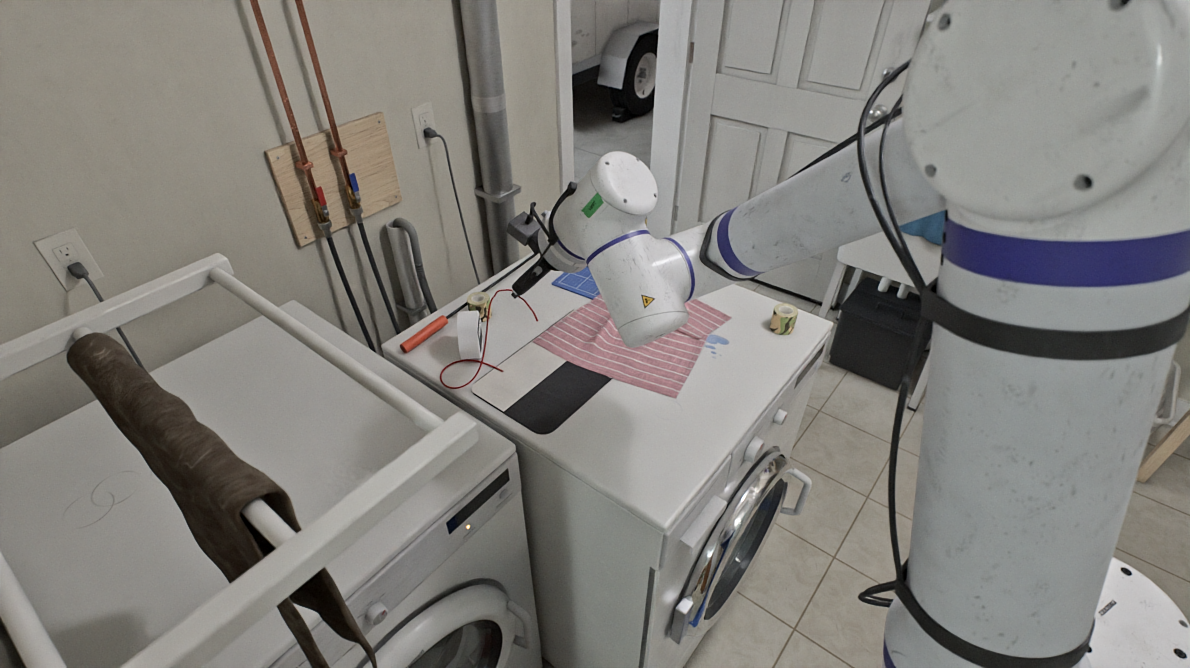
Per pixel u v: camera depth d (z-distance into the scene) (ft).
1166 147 0.927
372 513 1.529
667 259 2.764
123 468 3.565
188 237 4.677
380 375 4.138
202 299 4.951
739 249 2.616
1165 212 1.030
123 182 4.207
